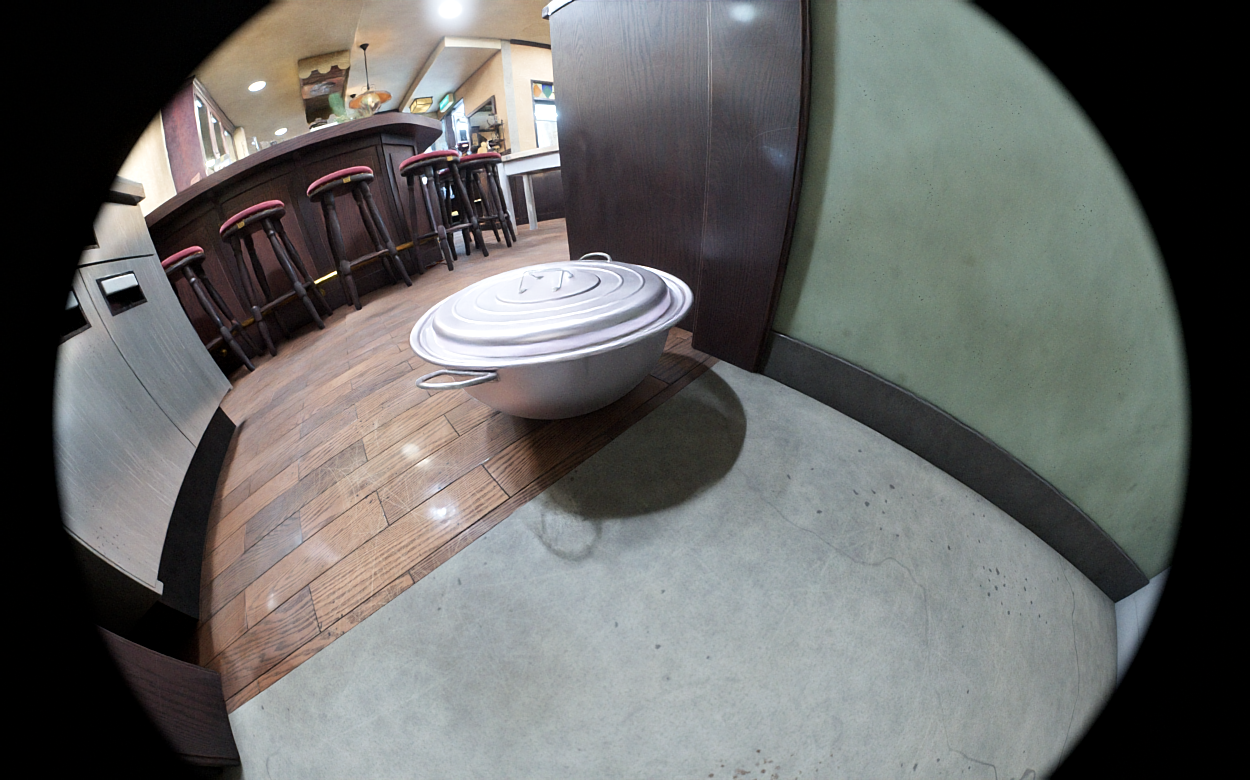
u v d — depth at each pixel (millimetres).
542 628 223
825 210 273
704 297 476
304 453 380
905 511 277
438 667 185
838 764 101
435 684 172
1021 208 90
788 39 122
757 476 339
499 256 1451
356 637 188
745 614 225
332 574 235
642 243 555
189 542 168
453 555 272
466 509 316
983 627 142
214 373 352
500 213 1509
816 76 151
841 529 276
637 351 291
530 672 192
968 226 154
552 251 1399
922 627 173
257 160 381
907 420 333
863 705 137
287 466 356
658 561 271
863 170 206
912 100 103
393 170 1015
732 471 347
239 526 250
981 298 185
